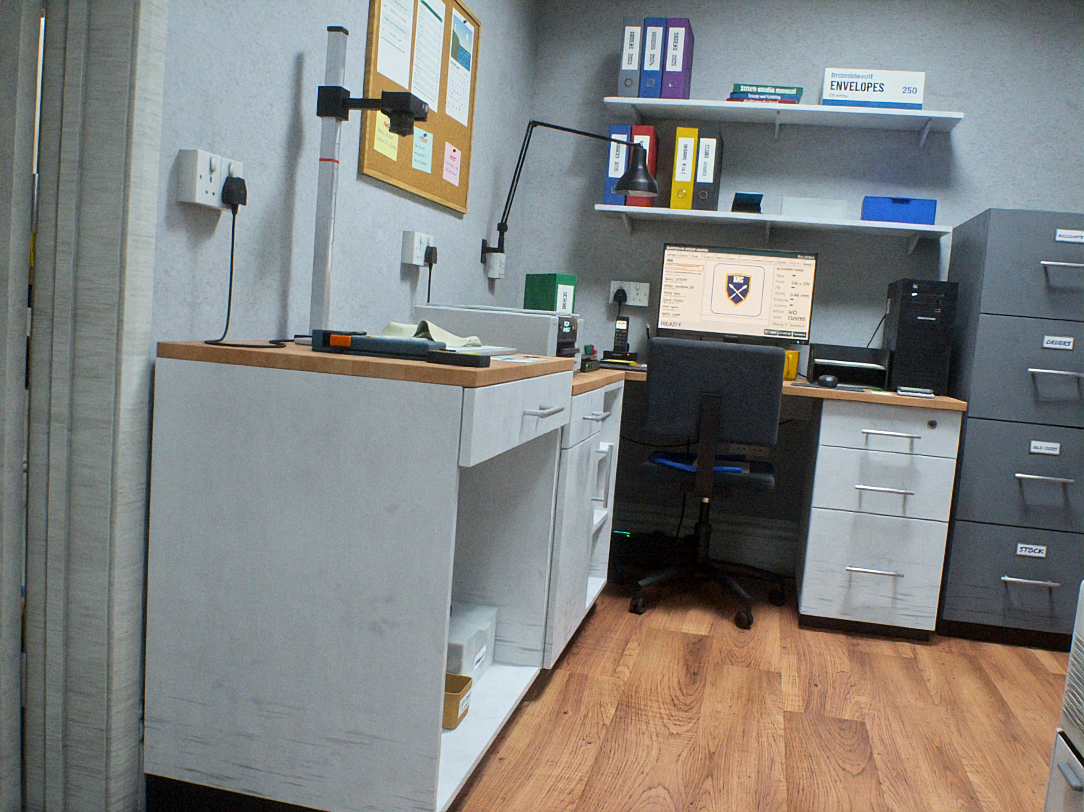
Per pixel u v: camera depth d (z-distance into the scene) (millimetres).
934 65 3514
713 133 3466
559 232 3856
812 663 2737
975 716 2415
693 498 3829
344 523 1524
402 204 2610
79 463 1529
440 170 2838
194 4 1602
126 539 1550
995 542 2999
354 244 2336
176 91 1582
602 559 3096
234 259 1815
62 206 1487
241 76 1769
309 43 2008
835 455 2975
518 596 2262
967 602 3031
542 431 1952
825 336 3674
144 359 1550
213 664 1595
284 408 1530
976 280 3037
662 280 3608
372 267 2456
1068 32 3407
